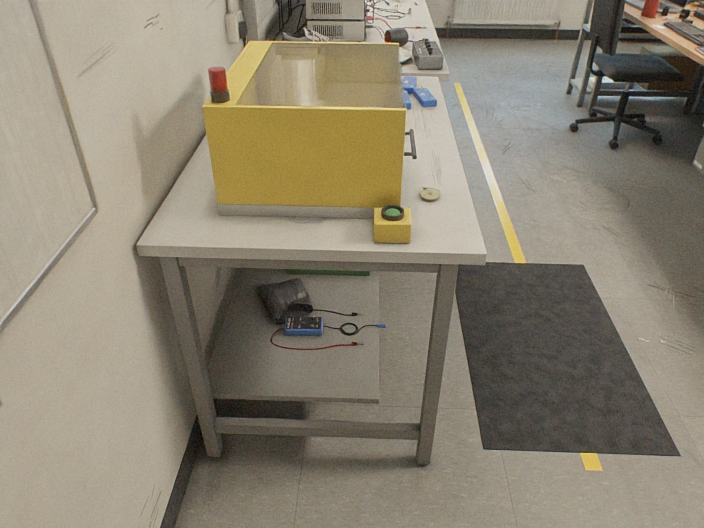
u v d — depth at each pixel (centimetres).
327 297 192.3
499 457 169.7
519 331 215.0
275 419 161.2
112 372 112.4
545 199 300.0
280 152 119.8
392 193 124.6
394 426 159.4
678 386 193.1
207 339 179.2
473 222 127.7
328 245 119.8
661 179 319.6
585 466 167.3
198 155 156.1
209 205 133.5
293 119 115.4
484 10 550.1
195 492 159.9
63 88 88.5
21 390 82.8
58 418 93.0
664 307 227.4
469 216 129.8
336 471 165.6
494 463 168.0
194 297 164.6
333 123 115.5
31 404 85.3
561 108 411.4
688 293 234.9
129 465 121.8
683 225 279.0
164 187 138.3
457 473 165.2
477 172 325.9
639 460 169.1
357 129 116.1
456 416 182.2
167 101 138.8
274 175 123.1
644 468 166.8
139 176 123.1
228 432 161.6
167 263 125.9
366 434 159.7
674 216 286.1
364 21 249.1
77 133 96.7
